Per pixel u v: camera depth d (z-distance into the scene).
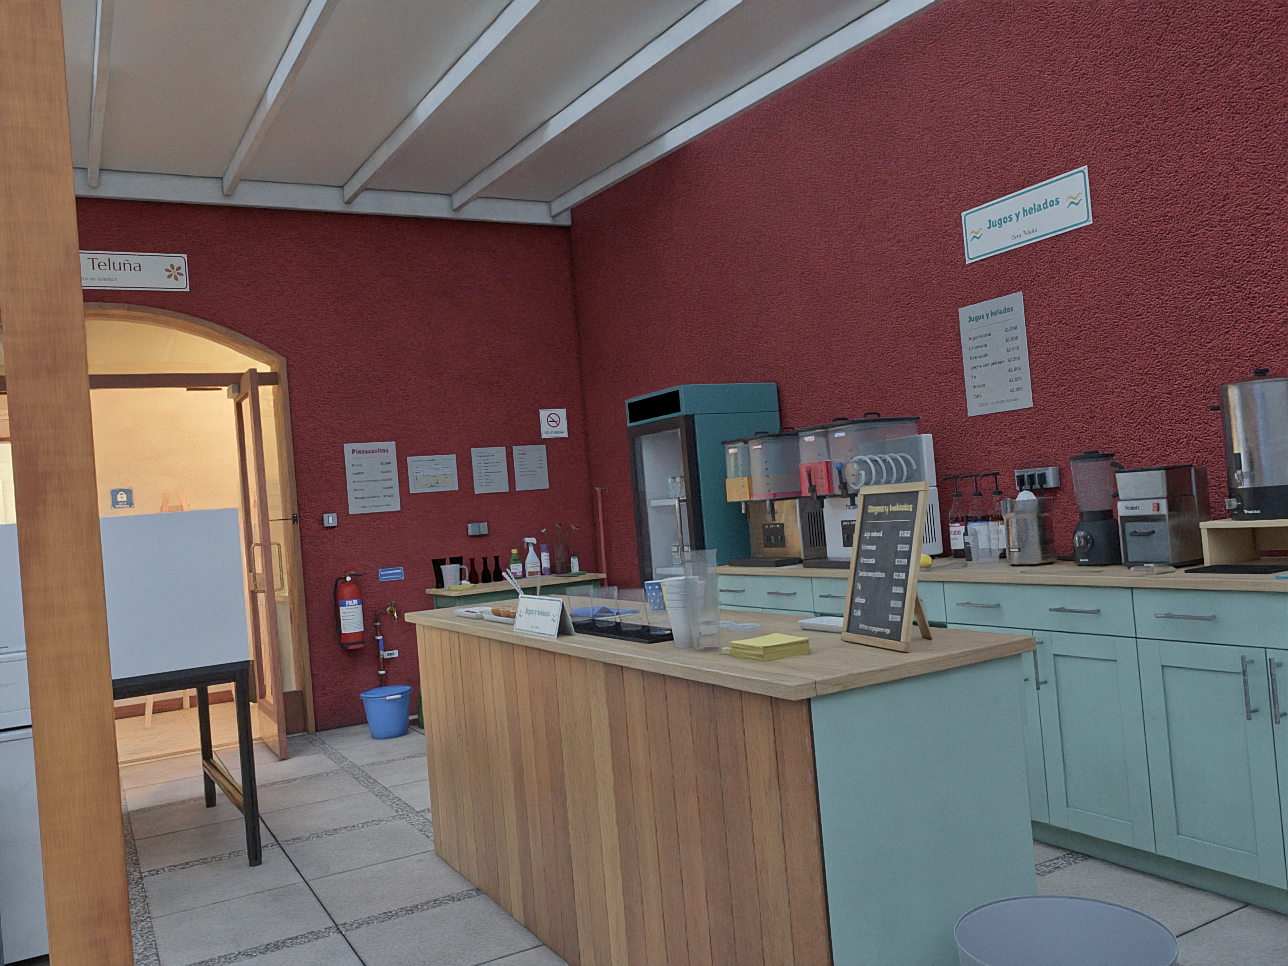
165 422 7.764
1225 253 3.291
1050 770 3.312
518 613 2.965
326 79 4.798
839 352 4.951
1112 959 1.818
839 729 1.852
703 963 2.181
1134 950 1.783
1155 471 3.117
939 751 1.965
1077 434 3.818
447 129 5.616
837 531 4.439
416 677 6.711
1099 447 3.740
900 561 2.075
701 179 5.892
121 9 3.966
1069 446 3.852
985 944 1.850
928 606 3.740
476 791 3.393
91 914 1.413
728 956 2.092
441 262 6.953
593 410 7.285
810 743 1.820
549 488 7.242
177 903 3.556
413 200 6.832
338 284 6.611
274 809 4.671
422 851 3.895
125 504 7.600
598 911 2.623
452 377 6.945
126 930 1.432
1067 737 3.256
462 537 6.915
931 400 4.448
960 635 2.169
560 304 7.364
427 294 6.893
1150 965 1.750
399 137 5.491
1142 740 3.016
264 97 4.914
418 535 6.771
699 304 5.998
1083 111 3.705
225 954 3.081
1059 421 3.883
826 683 1.819
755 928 1.997
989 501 4.205
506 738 3.116
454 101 5.190
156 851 4.179
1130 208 3.570
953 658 1.969
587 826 2.647
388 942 3.069
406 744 5.808
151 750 6.253
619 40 4.550
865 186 4.718
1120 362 3.643
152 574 3.751
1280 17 3.096
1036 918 1.878
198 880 3.779
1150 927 1.750
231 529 3.900
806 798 1.828
